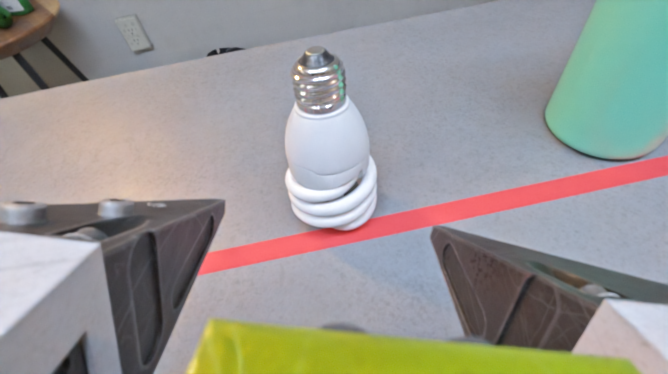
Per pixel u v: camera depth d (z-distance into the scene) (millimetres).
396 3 1328
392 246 204
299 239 214
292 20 1308
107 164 282
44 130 326
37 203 55
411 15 1374
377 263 198
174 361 175
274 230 221
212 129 296
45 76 1299
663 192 205
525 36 334
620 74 185
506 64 308
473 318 82
